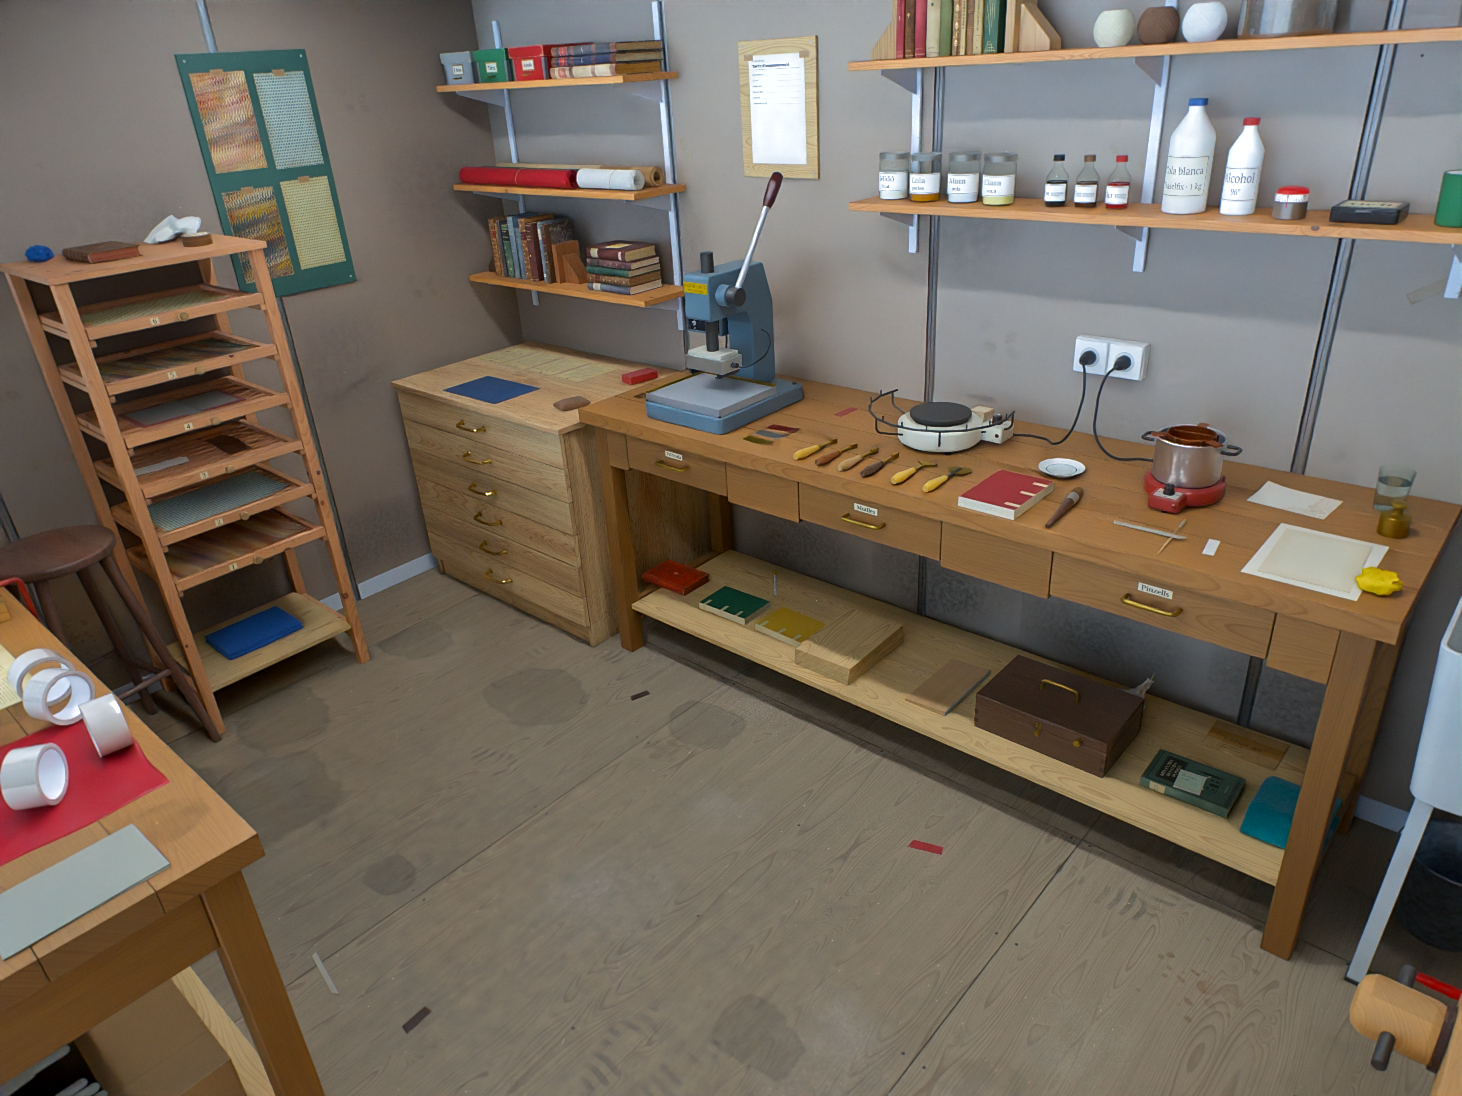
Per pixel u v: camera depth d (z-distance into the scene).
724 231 3.262
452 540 3.920
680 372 3.419
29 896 1.345
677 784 2.843
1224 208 2.125
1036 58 2.192
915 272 2.840
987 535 2.297
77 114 2.860
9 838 1.459
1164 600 2.060
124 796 1.527
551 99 3.577
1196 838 2.274
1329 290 2.175
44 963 1.258
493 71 3.362
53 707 1.768
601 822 2.720
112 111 2.921
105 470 3.026
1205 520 2.155
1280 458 2.364
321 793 2.905
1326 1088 1.921
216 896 1.447
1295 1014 2.068
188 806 1.500
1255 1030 2.041
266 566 3.641
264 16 3.160
